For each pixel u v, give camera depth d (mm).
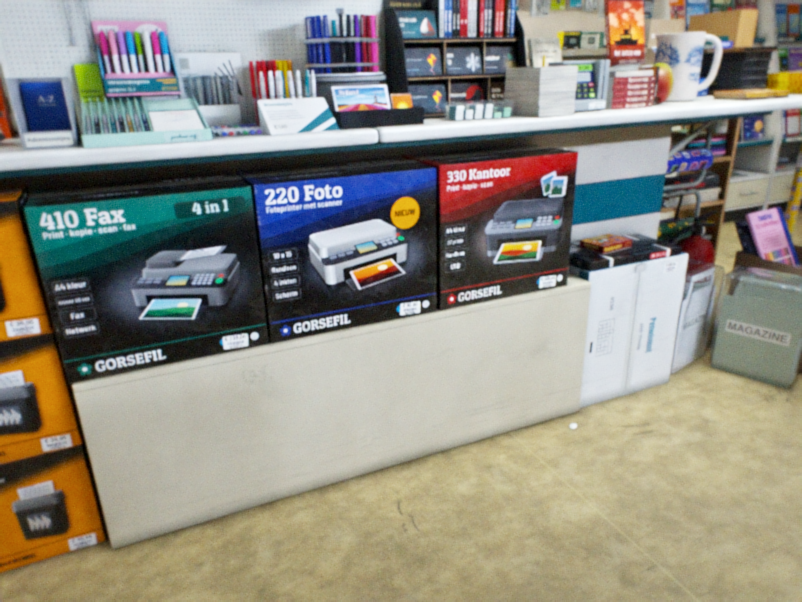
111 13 1514
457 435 1979
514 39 1867
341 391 1741
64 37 1491
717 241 2940
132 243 1394
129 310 1439
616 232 2341
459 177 1685
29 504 1525
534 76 1690
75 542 1606
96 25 1501
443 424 1939
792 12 4622
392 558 1554
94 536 1623
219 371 1569
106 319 1424
